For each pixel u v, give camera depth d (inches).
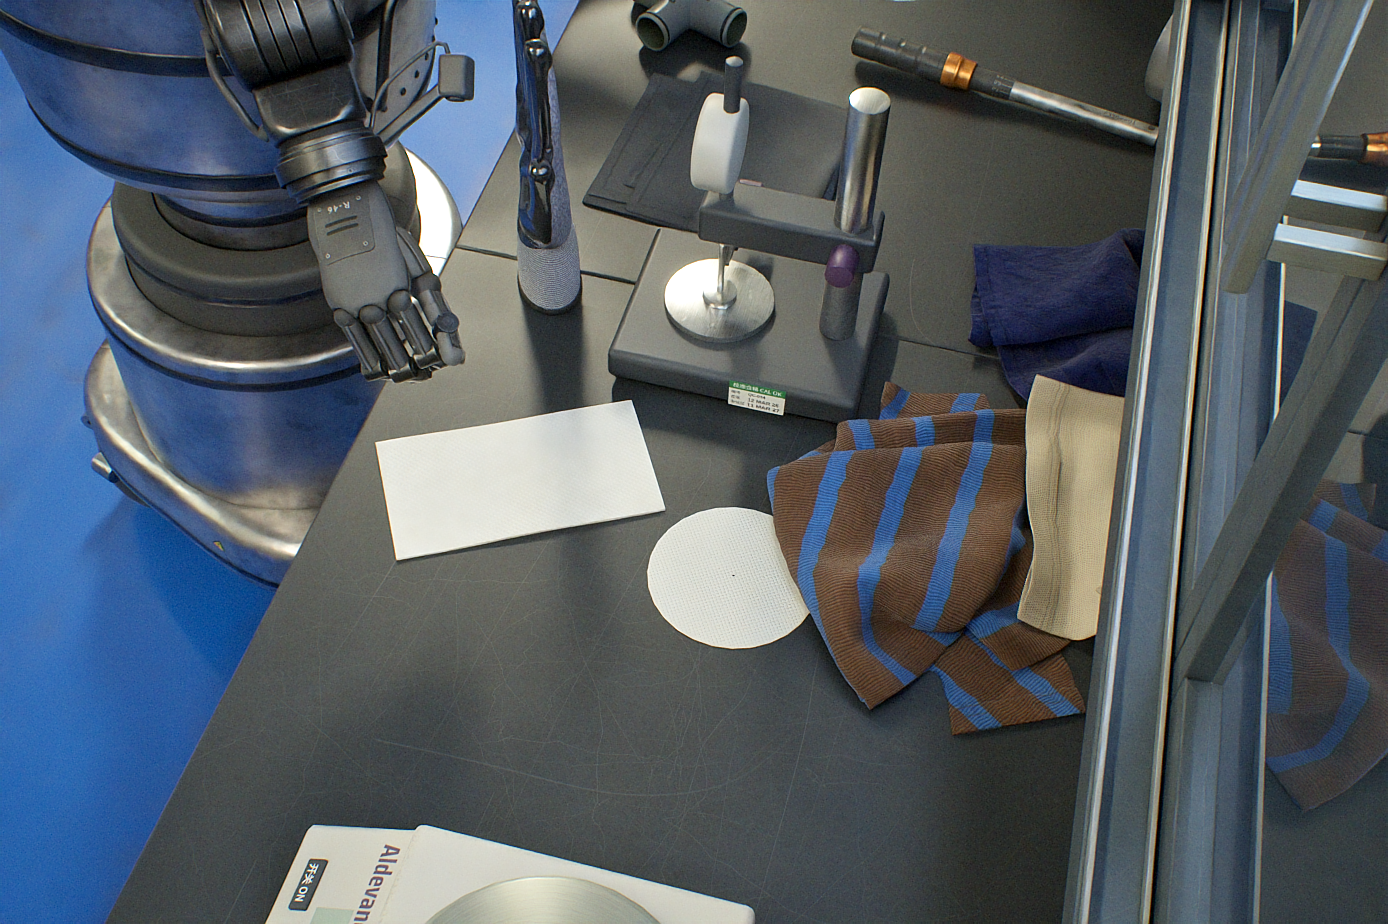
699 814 37.87
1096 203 51.65
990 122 53.93
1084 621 41.26
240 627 79.88
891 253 49.86
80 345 90.91
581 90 54.10
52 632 79.31
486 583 41.66
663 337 45.55
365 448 44.25
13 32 54.41
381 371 38.63
